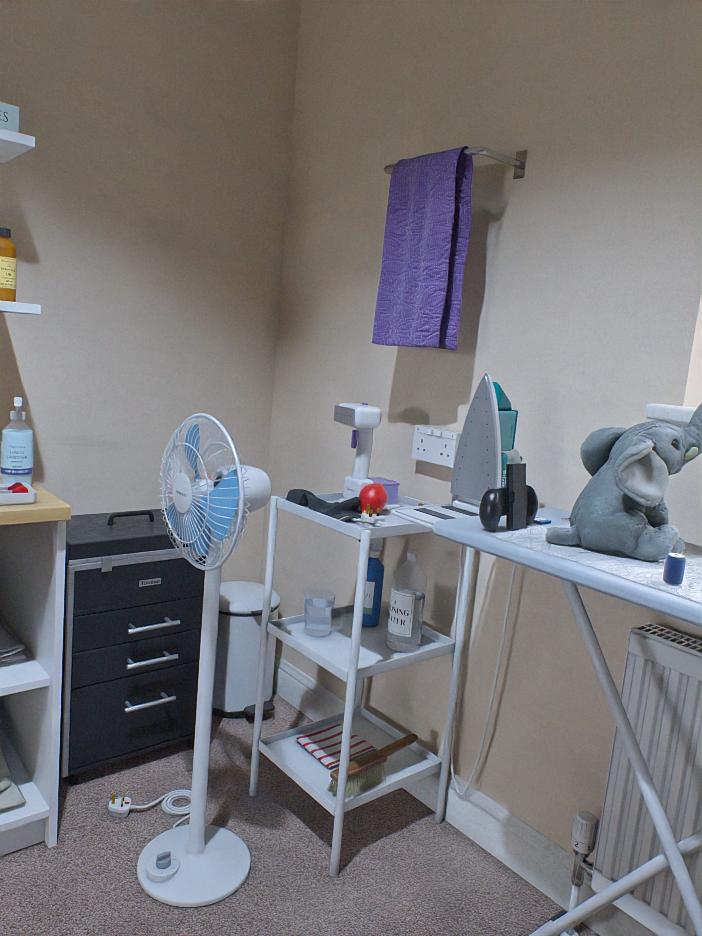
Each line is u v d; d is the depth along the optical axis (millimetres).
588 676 1538
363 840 1744
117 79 1948
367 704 2104
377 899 1559
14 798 1607
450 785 1835
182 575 1928
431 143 1846
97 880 1542
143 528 1912
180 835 1666
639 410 1433
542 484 1615
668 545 1109
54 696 1572
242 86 2179
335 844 1602
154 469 2213
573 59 1524
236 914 1484
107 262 2015
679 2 1349
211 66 2107
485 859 1715
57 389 1989
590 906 1284
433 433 1823
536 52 1595
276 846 1696
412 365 1922
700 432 1159
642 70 1408
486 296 1722
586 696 1544
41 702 1635
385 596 2031
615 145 1456
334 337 2175
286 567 2408
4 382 1900
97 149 1946
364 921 1496
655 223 1397
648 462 1128
